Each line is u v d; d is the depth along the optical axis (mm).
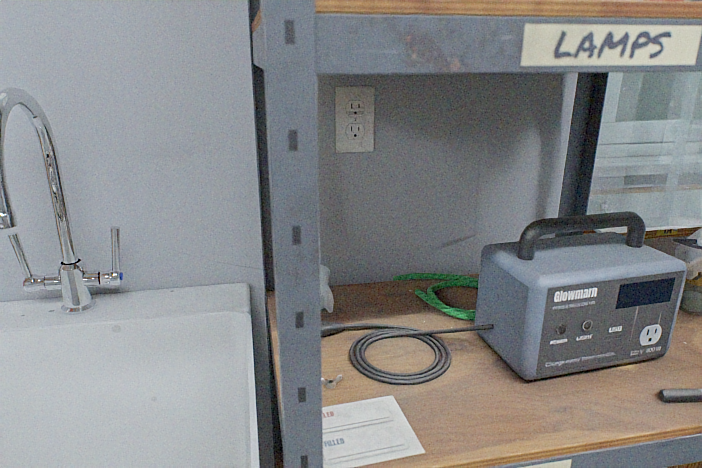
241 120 870
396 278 969
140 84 821
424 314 839
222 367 873
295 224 412
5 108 617
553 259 664
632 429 583
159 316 833
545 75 950
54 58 786
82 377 830
